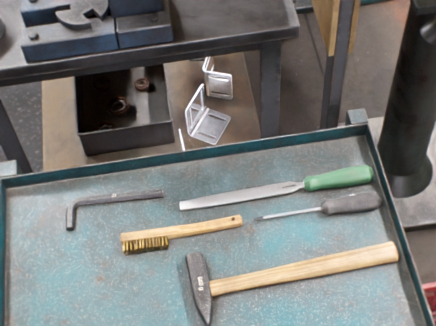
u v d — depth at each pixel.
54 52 1.362
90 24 1.346
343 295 1.117
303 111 2.350
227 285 1.115
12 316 1.128
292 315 1.104
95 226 1.208
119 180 1.255
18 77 1.395
